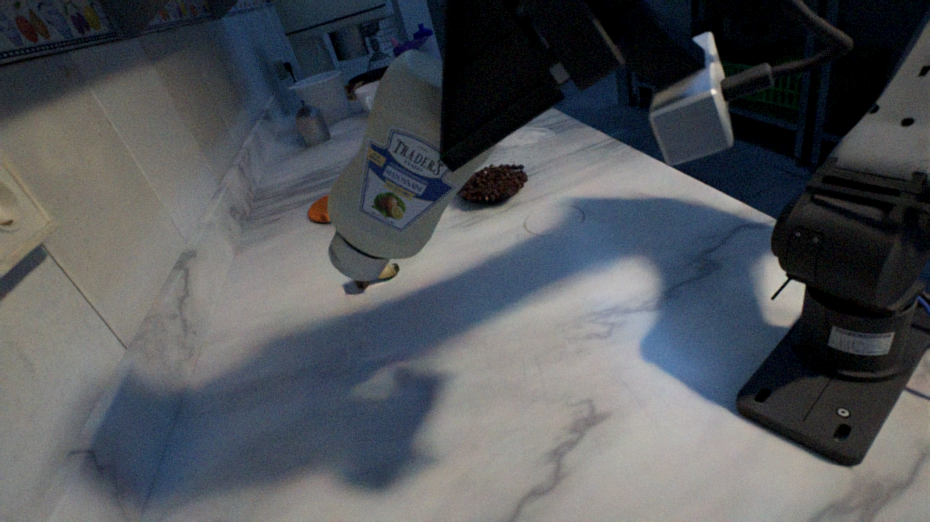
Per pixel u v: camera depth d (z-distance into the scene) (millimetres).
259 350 574
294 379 514
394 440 414
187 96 961
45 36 568
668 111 189
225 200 873
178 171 800
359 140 1241
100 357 476
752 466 322
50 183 491
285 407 481
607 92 3911
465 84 234
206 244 728
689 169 2508
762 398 361
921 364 353
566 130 931
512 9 195
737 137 2675
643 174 704
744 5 2658
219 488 417
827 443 312
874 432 311
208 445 464
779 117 2297
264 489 405
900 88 295
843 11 1845
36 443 376
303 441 438
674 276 500
